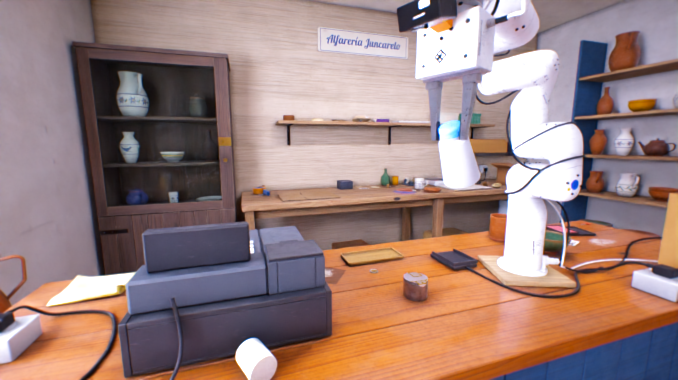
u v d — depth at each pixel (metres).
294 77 2.501
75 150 1.751
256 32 2.363
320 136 2.643
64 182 1.628
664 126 2.290
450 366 0.501
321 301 0.560
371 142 2.800
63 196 1.613
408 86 2.833
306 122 2.365
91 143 1.822
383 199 2.225
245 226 0.547
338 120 2.534
